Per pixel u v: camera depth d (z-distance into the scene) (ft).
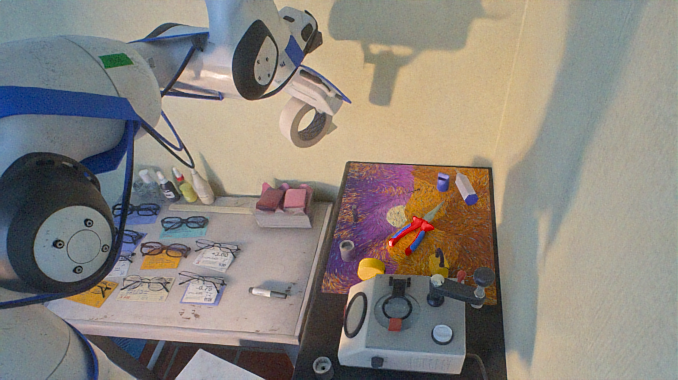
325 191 4.306
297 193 4.045
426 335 2.398
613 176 1.302
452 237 3.349
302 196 4.019
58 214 1.083
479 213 3.504
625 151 1.233
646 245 1.083
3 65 1.098
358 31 2.979
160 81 1.953
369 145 3.784
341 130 3.678
